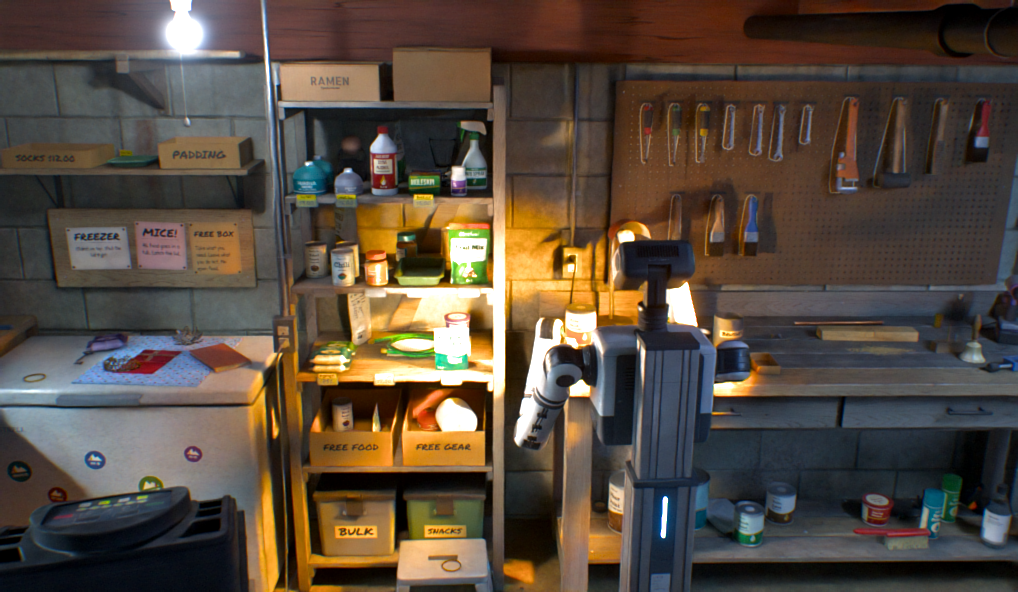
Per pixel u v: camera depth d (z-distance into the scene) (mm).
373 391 3475
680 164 3323
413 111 3272
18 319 3399
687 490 2212
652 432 2175
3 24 3151
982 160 3295
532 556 3503
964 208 3396
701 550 3231
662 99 3254
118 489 2997
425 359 3198
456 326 3289
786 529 3368
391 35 3193
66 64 3196
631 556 2253
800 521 3423
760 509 3273
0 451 2948
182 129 3269
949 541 3298
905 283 3475
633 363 2230
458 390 3482
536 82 3253
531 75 3245
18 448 2947
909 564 3469
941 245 3435
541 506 3742
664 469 2207
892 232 3416
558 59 3230
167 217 3327
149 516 1813
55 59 2963
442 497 3190
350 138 3105
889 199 3379
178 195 3338
